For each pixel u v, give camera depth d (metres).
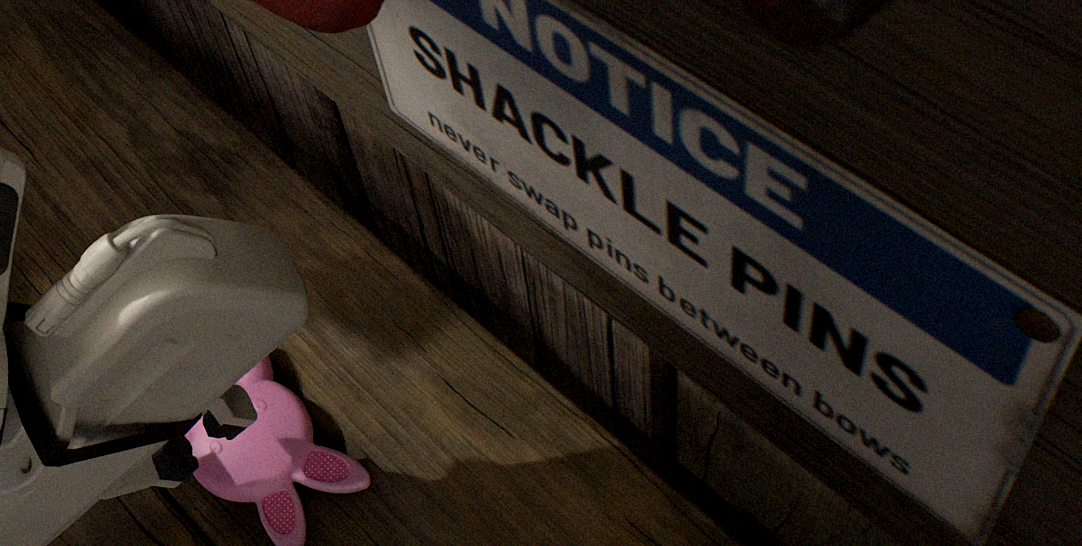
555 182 0.406
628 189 0.370
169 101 0.733
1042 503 0.314
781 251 0.328
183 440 0.606
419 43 0.415
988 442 0.312
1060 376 0.273
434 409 0.606
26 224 0.728
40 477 0.510
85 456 0.512
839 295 0.320
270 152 0.696
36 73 0.772
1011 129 0.238
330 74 0.504
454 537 0.578
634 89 0.330
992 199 0.255
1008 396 0.293
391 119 0.485
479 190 0.464
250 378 0.624
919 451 0.341
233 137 0.708
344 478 0.592
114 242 0.464
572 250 0.435
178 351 0.502
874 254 0.297
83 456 0.511
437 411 0.605
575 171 0.389
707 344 0.399
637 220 0.379
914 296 0.295
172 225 0.465
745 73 0.291
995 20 0.223
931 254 0.280
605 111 0.350
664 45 0.309
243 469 0.604
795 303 0.340
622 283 0.421
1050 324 0.263
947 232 0.273
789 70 0.278
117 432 0.531
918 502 0.361
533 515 0.571
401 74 0.445
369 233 0.657
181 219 0.472
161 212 0.702
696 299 0.384
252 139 0.704
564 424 0.584
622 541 0.554
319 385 0.630
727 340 0.386
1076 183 0.234
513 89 0.385
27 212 0.731
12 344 0.519
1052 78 0.222
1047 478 0.305
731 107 0.302
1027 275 0.262
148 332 0.480
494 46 0.376
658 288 0.399
